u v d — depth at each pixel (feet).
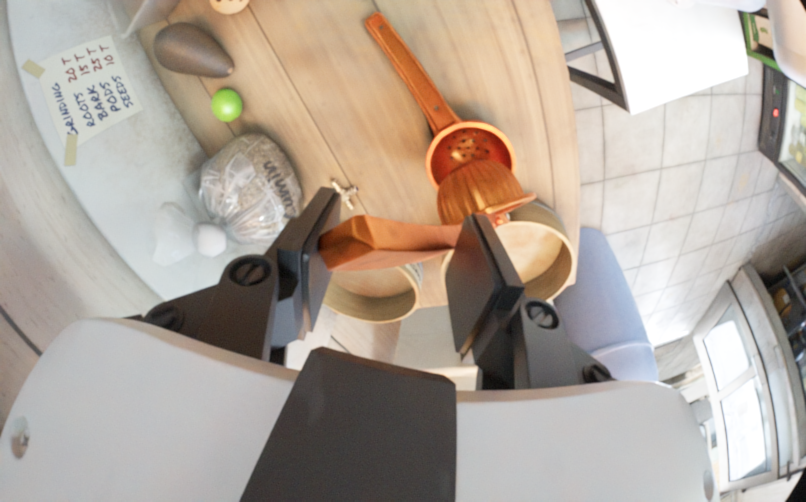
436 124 0.761
